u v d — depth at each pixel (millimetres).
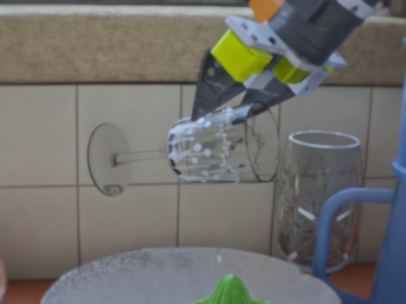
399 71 700
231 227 715
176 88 667
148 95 663
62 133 654
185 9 680
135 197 685
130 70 643
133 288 572
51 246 679
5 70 618
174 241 706
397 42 691
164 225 699
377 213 748
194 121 538
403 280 527
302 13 481
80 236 683
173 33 643
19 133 645
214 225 711
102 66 637
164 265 591
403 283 527
